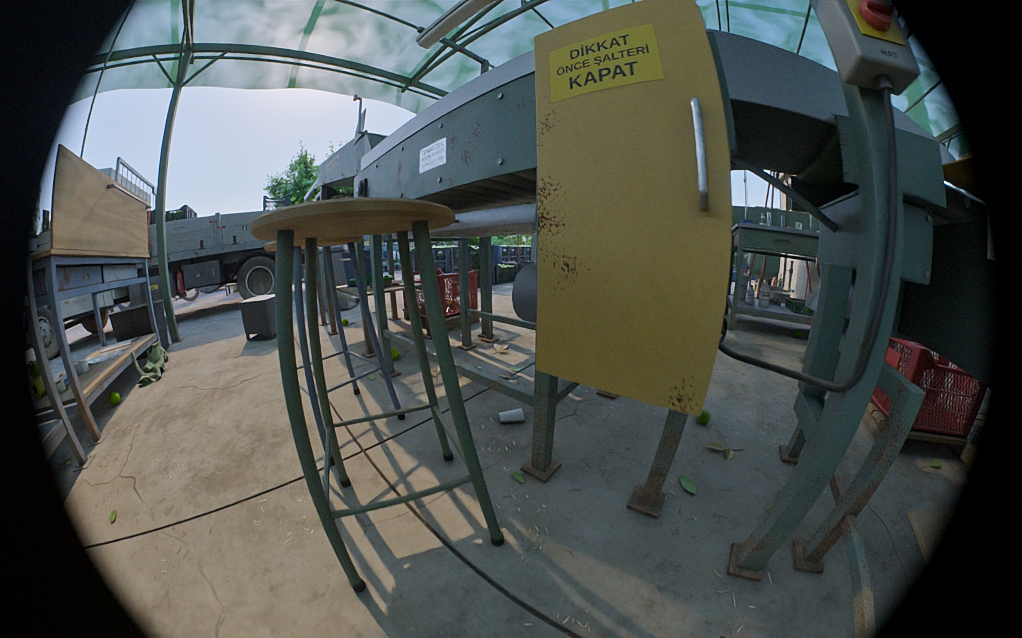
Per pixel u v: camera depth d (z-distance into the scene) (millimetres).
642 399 338
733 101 291
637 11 211
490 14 1895
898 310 237
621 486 567
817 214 328
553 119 341
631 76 254
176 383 758
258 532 322
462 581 345
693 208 256
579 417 883
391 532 434
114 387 464
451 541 433
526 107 458
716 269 253
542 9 1872
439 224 386
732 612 189
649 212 291
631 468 624
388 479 589
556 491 575
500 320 1332
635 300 325
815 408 260
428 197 897
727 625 170
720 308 256
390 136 799
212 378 905
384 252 7630
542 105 346
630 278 324
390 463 647
